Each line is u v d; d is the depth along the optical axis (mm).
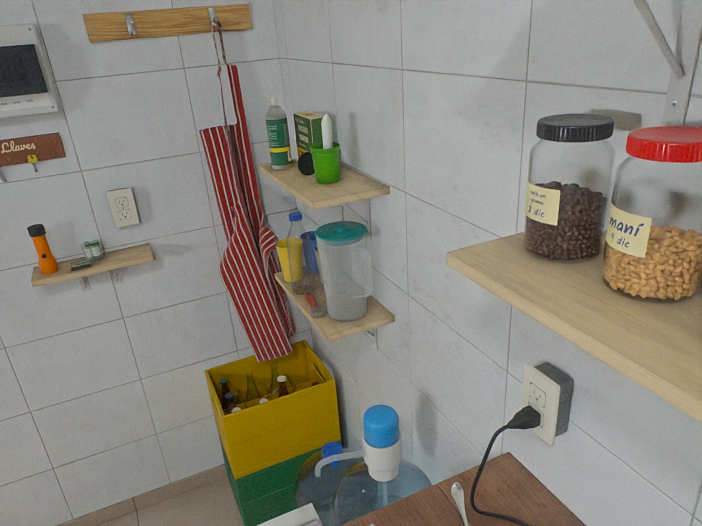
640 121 619
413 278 1228
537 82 748
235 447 1794
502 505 921
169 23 1536
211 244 1841
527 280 588
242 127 1682
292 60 1611
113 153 1613
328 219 1652
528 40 745
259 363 2063
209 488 2168
